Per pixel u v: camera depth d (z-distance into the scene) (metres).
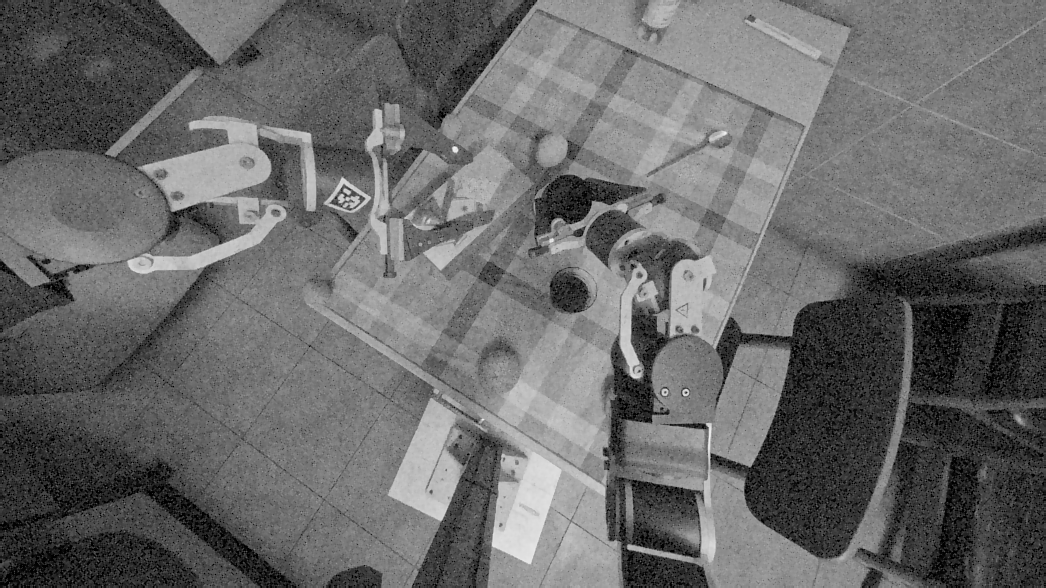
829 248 1.377
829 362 0.631
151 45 1.732
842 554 0.461
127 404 1.270
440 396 0.638
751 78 0.749
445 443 0.799
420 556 1.138
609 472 0.298
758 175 0.683
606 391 0.573
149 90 1.656
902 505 1.173
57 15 1.788
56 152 0.173
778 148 0.700
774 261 1.411
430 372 0.583
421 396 1.274
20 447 1.232
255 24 1.738
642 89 0.741
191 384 1.288
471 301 0.616
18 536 0.145
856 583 1.114
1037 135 0.780
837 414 0.579
